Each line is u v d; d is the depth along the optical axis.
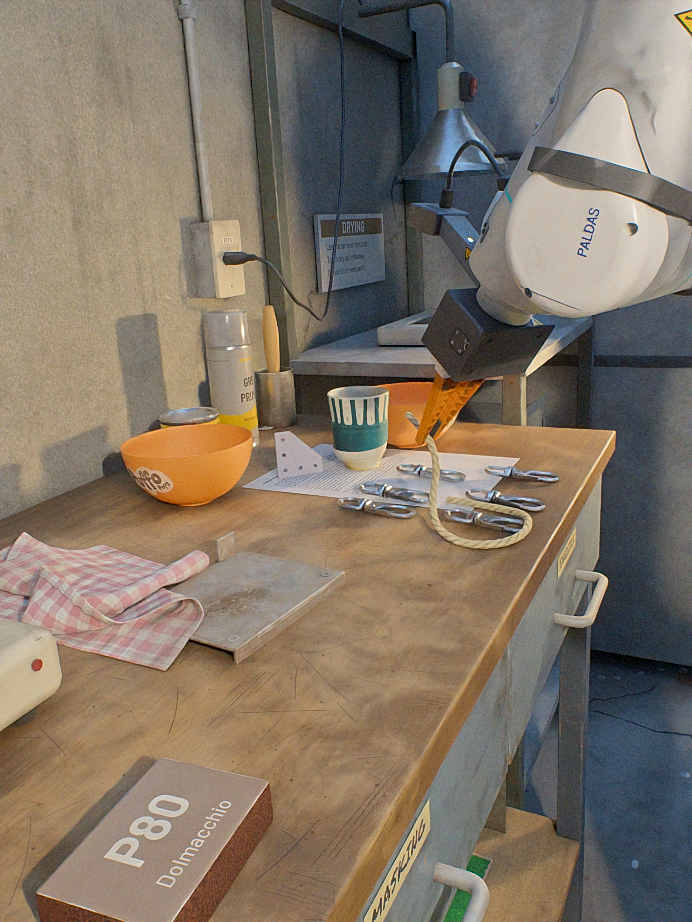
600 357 1.898
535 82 1.795
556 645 0.880
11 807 0.442
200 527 0.856
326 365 1.399
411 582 0.692
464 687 0.533
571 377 1.941
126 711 0.527
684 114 0.434
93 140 1.015
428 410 0.798
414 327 1.495
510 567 0.709
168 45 1.131
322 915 0.360
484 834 1.325
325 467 1.043
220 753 0.478
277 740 0.487
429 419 0.803
